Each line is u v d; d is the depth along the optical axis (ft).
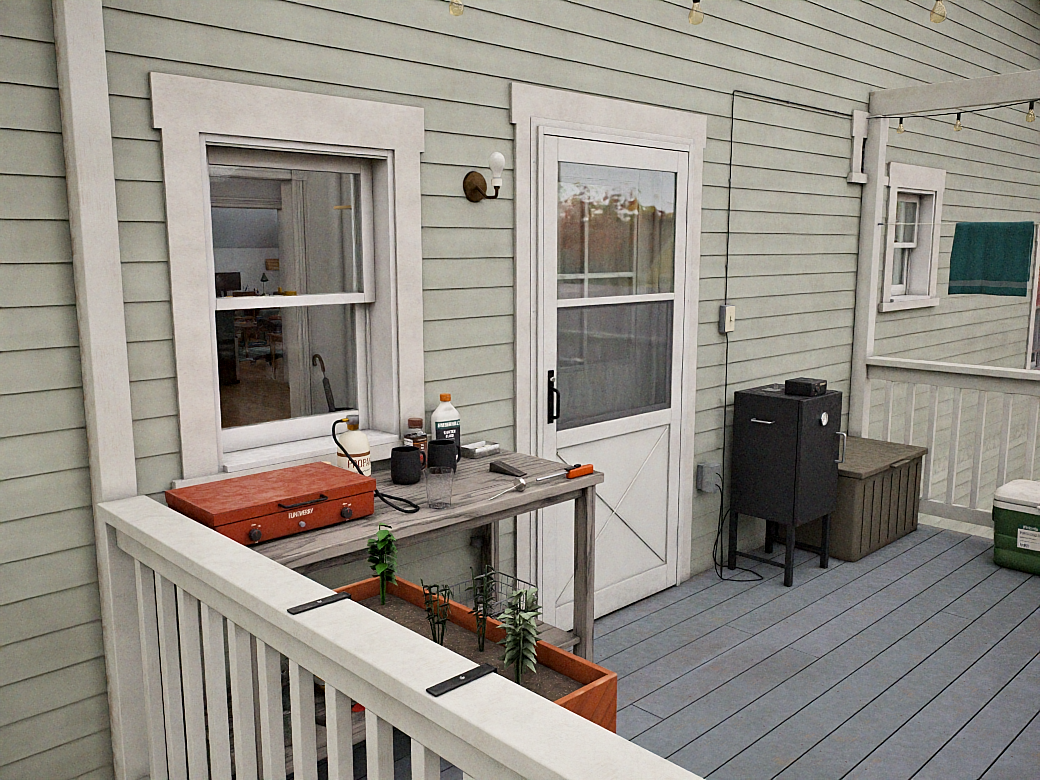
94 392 7.265
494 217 10.434
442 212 9.895
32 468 7.266
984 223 15.336
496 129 10.298
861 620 12.517
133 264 7.649
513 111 10.385
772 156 14.447
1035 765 9.009
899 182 17.680
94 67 6.977
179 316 7.920
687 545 13.944
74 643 7.665
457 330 10.246
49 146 7.088
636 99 11.941
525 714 4.024
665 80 12.343
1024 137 22.444
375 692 4.781
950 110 19.123
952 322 20.555
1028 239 14.855
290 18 8.381
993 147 21.060
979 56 19.870
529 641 4.622
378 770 4.872
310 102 8.567
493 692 4.224
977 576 14.179
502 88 10.297
